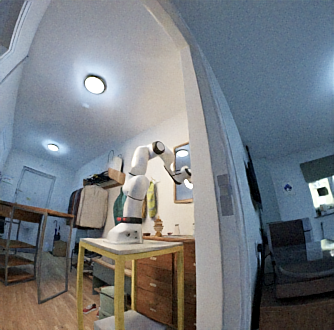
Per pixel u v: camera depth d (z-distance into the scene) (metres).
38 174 3.291
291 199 2.807
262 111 1.953
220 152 0.452
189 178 1.292
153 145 0.979
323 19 0.622
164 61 1.353
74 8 0.760
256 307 0.501
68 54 1.158
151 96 1.785
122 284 0.411
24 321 0.439
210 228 0.370
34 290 0.937
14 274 0.984
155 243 0.721
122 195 1.957
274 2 0.686
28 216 1.338
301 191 2.717
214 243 0.348
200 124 0.526
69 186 3.892
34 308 0.653
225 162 0.430
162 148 0.998
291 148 2.903
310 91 1.470
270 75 1.396
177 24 0.728
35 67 1.185
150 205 1.598
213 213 0.381
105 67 1.372
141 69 1.432
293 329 0.227
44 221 1.101
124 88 1.653
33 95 1.542
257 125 2.258
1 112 1.179
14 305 0.545
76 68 1.328
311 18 0.677
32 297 0.797
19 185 2.789
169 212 1.541
